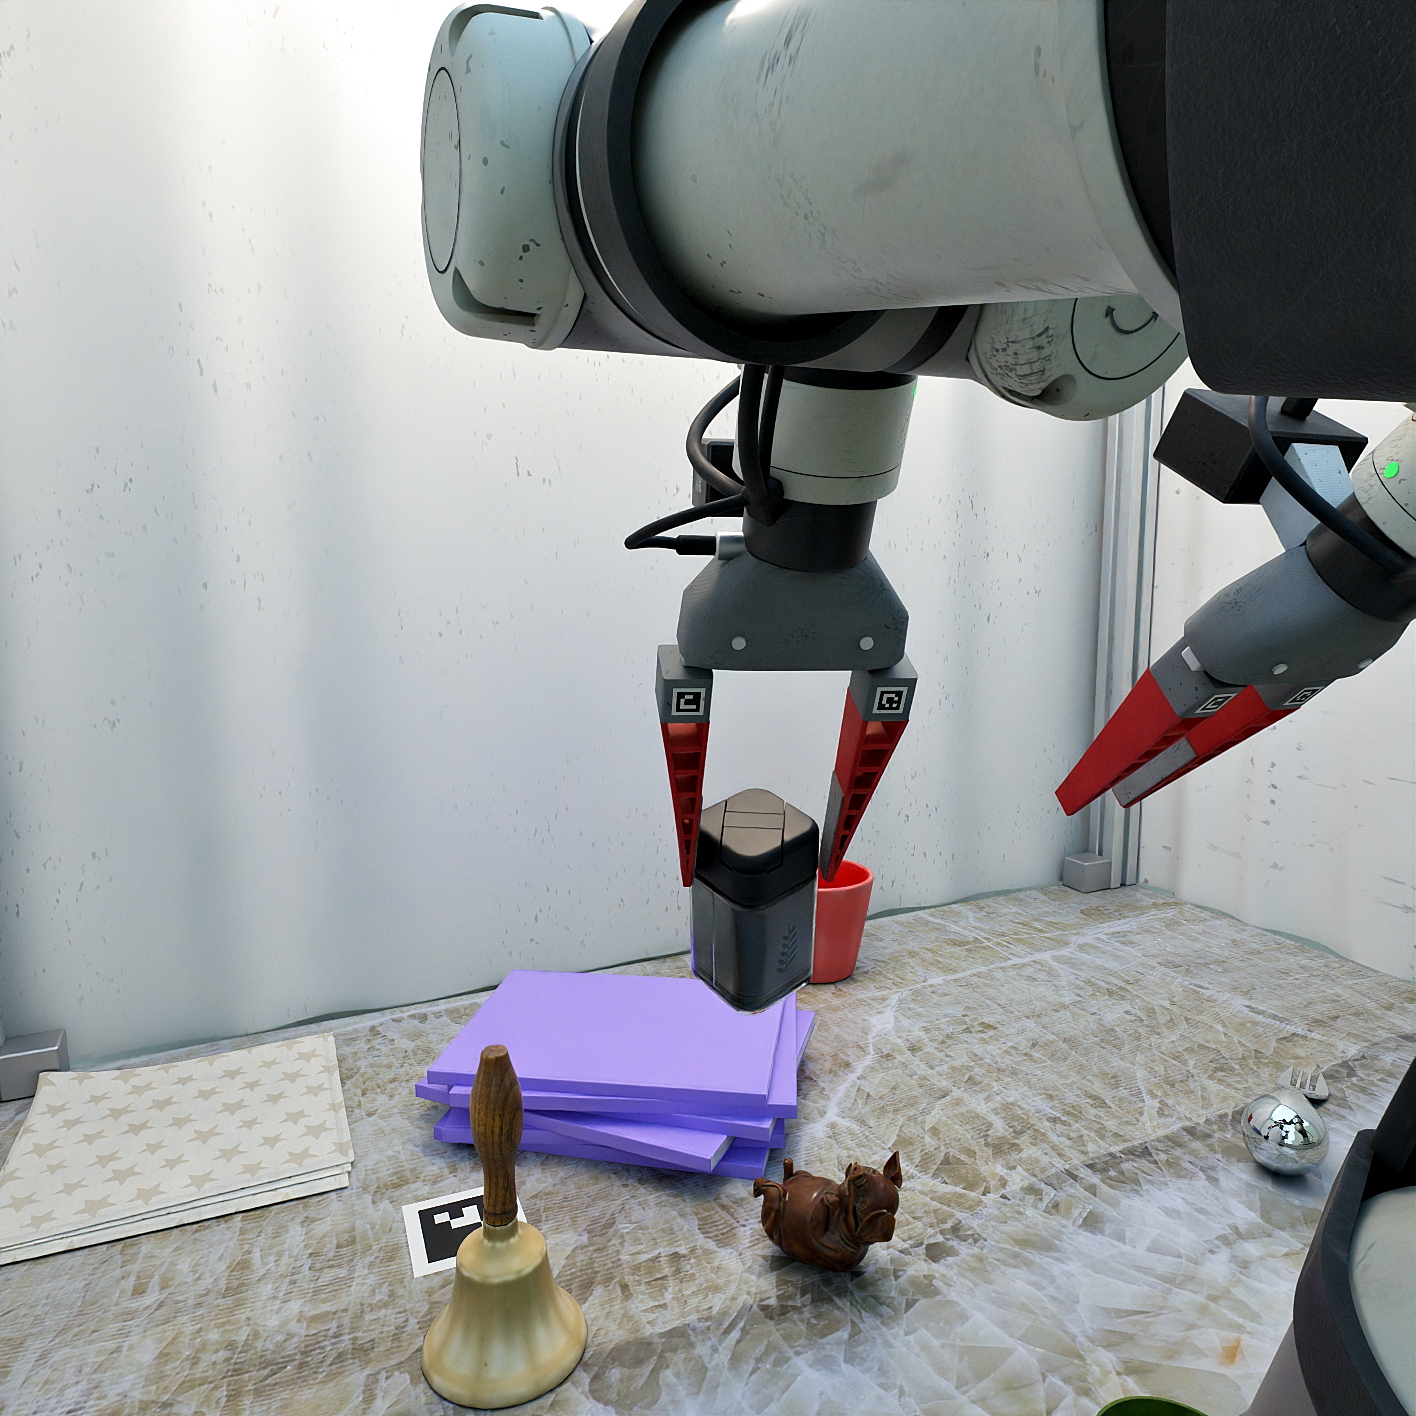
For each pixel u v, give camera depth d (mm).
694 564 966
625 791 969
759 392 294
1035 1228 593
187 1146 681
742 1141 662
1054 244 104
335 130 789
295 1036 846
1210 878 1119
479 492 878
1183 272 69
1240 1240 580
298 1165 657
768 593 389
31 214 722
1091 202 85
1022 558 1133
